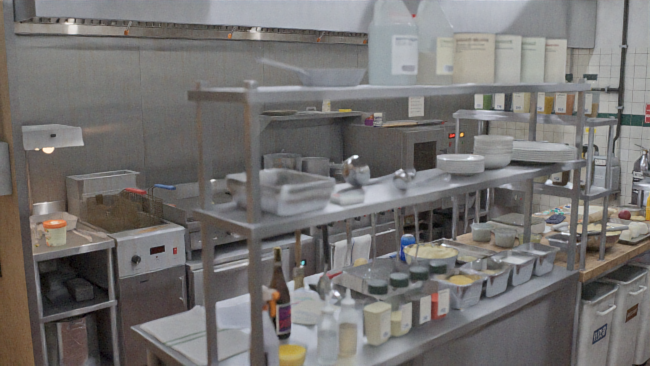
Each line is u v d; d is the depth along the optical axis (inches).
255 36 172.07
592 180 110.02
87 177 148.34
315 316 85.81
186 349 74.94
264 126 174.69
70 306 124.92
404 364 78.71
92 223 139.92
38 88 140.49
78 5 100.62
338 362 72.10
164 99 162.11
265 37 174.36
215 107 172.78
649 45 209.62
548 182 116.90
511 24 185.54
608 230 118.64
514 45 87.41
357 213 66.76
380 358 73.06
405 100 225.58
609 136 108.19
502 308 89.21
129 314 130.81
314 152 195.35
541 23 197.03
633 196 213.25
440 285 89.15
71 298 129.45
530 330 96.65
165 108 162.63
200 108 63.01
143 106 158.42
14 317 122.15
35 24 133.10
